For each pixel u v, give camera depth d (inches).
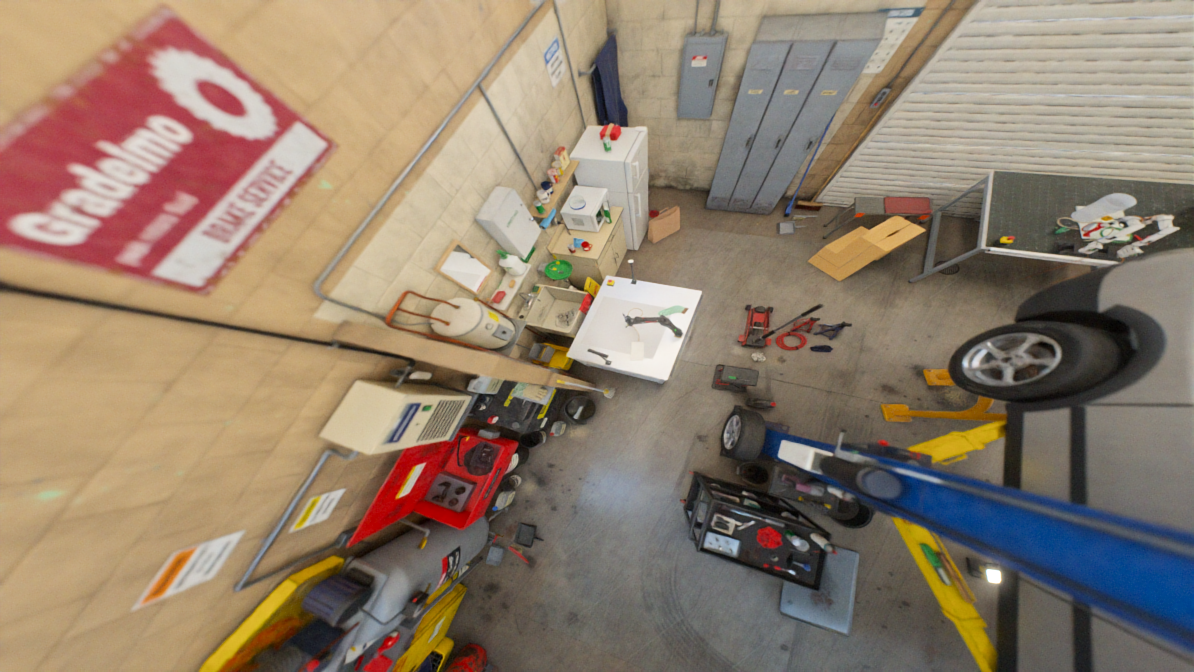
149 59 27.38
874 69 88.09
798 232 137.07
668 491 107.88
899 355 112.97
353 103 42.19
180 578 42.98
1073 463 45.92
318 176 41.48
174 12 27.69
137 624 40.55
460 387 88.88
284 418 48.25
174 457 38.15
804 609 91.56
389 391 54.84
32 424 28.46
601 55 88.77
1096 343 49.60
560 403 117.65
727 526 73.77
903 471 42.34
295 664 52.81
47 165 24.95
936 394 106.79
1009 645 46.11
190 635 46.83
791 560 69.15
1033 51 75.99
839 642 88.04
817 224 137.15
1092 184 95.71
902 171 115.20
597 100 99.60
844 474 49.17
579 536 106.83
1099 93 80.73
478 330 66.39
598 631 96.73
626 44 97.08
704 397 117.50
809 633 89.61
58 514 31.64
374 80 43.48
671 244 144.36
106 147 26.98
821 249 121.70
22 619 31.84
